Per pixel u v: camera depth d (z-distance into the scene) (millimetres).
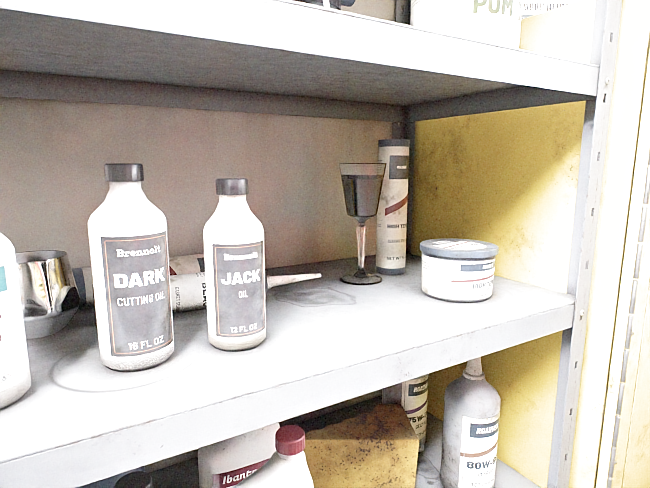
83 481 318
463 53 445
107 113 659
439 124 898
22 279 465
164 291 420
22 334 362
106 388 382
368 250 953
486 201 815
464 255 600
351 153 892
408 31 406
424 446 841
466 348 518
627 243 617
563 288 702
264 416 389
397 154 738
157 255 407
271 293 665
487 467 688
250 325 453
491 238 813
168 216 727
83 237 668
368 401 1001
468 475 689
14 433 318
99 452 321
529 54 496
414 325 533
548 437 749
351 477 702
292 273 788
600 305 655
